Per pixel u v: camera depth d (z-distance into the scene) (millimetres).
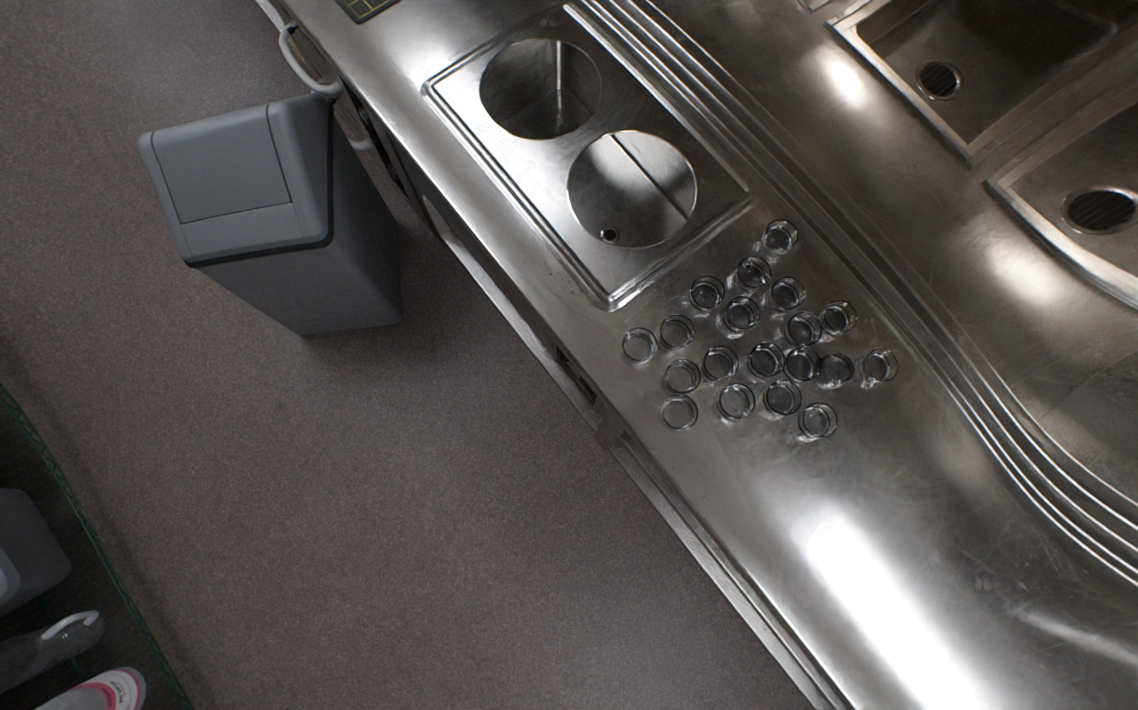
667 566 1684
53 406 1800
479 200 988
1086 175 1114
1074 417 849
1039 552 854
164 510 1726
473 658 1636
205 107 2039
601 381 920
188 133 1049
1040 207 1101
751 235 970
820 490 881
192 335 1846
